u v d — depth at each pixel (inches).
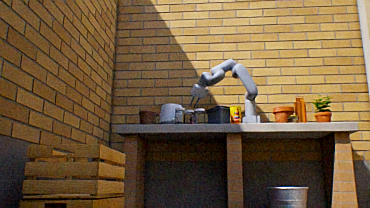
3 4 53.37
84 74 86.33
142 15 115.23
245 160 100.77
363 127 100.36
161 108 99.69
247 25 111.37
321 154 99.44
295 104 96.22
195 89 99.94
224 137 99.01
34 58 62.27
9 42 54.75
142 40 113.11
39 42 64.15
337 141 88.45
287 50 108.03
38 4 64.03
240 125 89.93
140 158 96.28
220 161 101.41
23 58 58.65
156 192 100.57
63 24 74.57
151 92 108.29
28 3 60.75
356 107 101.90
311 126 88.37
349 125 87.65
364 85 103.36
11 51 55.20
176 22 113.62
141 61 111.30
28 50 60.31
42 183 51.18
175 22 113.65
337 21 109.06
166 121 95.90
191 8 114.40
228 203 86.90
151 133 92.21
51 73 68.93
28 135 59.87
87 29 88.78
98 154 51.72
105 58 103.05
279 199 86.20
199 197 99.23
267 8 112.26
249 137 98.84
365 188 96.17
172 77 108.96
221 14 112.95
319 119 94.12
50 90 68.09
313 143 100.36
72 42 79.19
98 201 51.99
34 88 62.05
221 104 105.62
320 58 106.52
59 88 72.15
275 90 105.21
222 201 98.44
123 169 65.59
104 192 53.64
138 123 106.29
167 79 108.89
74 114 79.90
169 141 104.00
